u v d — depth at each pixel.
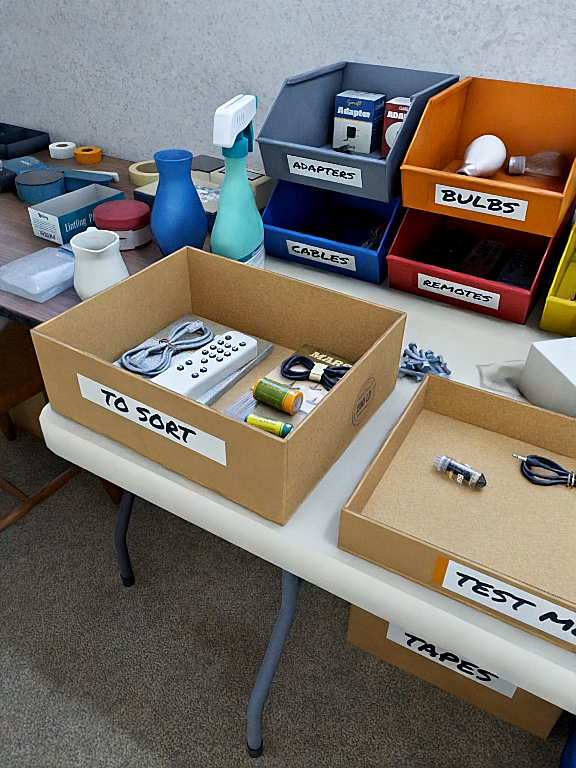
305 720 1.129
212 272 0.787
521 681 0.474
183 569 1.390
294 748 1.089
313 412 0.525
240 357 0.715
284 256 0.996
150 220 0.932
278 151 0.886
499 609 0.477
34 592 1.334
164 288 0.777
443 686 1.171
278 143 0.867
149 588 1.349
